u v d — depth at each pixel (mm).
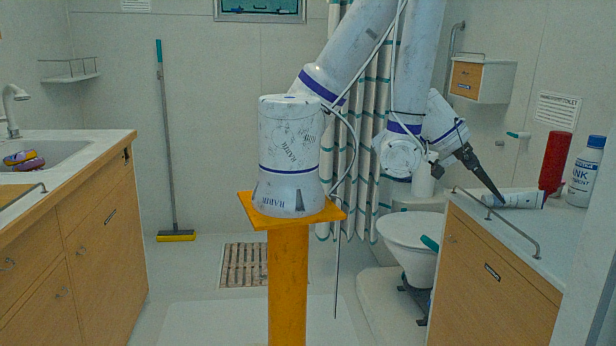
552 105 1396
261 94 2335
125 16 2118
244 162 2458
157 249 2400
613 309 560
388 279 1976
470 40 1930
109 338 1385
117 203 1487
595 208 555
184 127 2346
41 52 1826
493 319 998
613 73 1156
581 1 1265
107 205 1388
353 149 1881
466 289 1127
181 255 2340
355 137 1098
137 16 2124
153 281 2085
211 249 2414
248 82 2303
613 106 1158
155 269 2193
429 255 1572
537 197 1082
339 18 1688
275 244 1055
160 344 1656
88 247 1227
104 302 1346
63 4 2042
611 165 529
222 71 2266
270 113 922
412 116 946
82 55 2157
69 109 2093
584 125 1263
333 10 1633
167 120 2274
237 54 2245
